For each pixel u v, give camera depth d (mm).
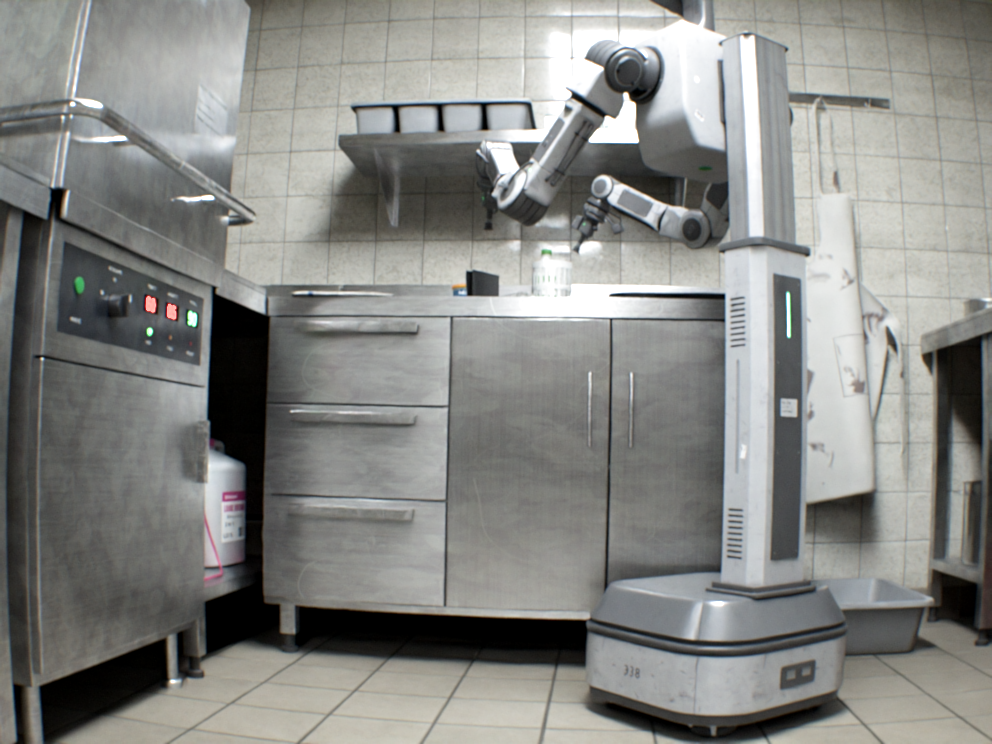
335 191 3094
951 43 2940
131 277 1623
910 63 2949
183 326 1858
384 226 3068
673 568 2213
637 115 1963
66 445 1404
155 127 1639
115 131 1487
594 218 2506
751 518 1726
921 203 2911
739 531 1742
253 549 2740
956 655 2227
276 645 2416
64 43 1351
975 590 2784
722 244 1825
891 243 2910
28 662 1295
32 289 1340
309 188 3104
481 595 2250
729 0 3024
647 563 2220
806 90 2976
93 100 1401
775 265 1770
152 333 1717
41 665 1294
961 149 2910
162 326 1760
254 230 3111
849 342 2782
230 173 2024
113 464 1564
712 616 1656
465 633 2721
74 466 1428
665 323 2262
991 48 2925
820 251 2868
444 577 2263
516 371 2286
